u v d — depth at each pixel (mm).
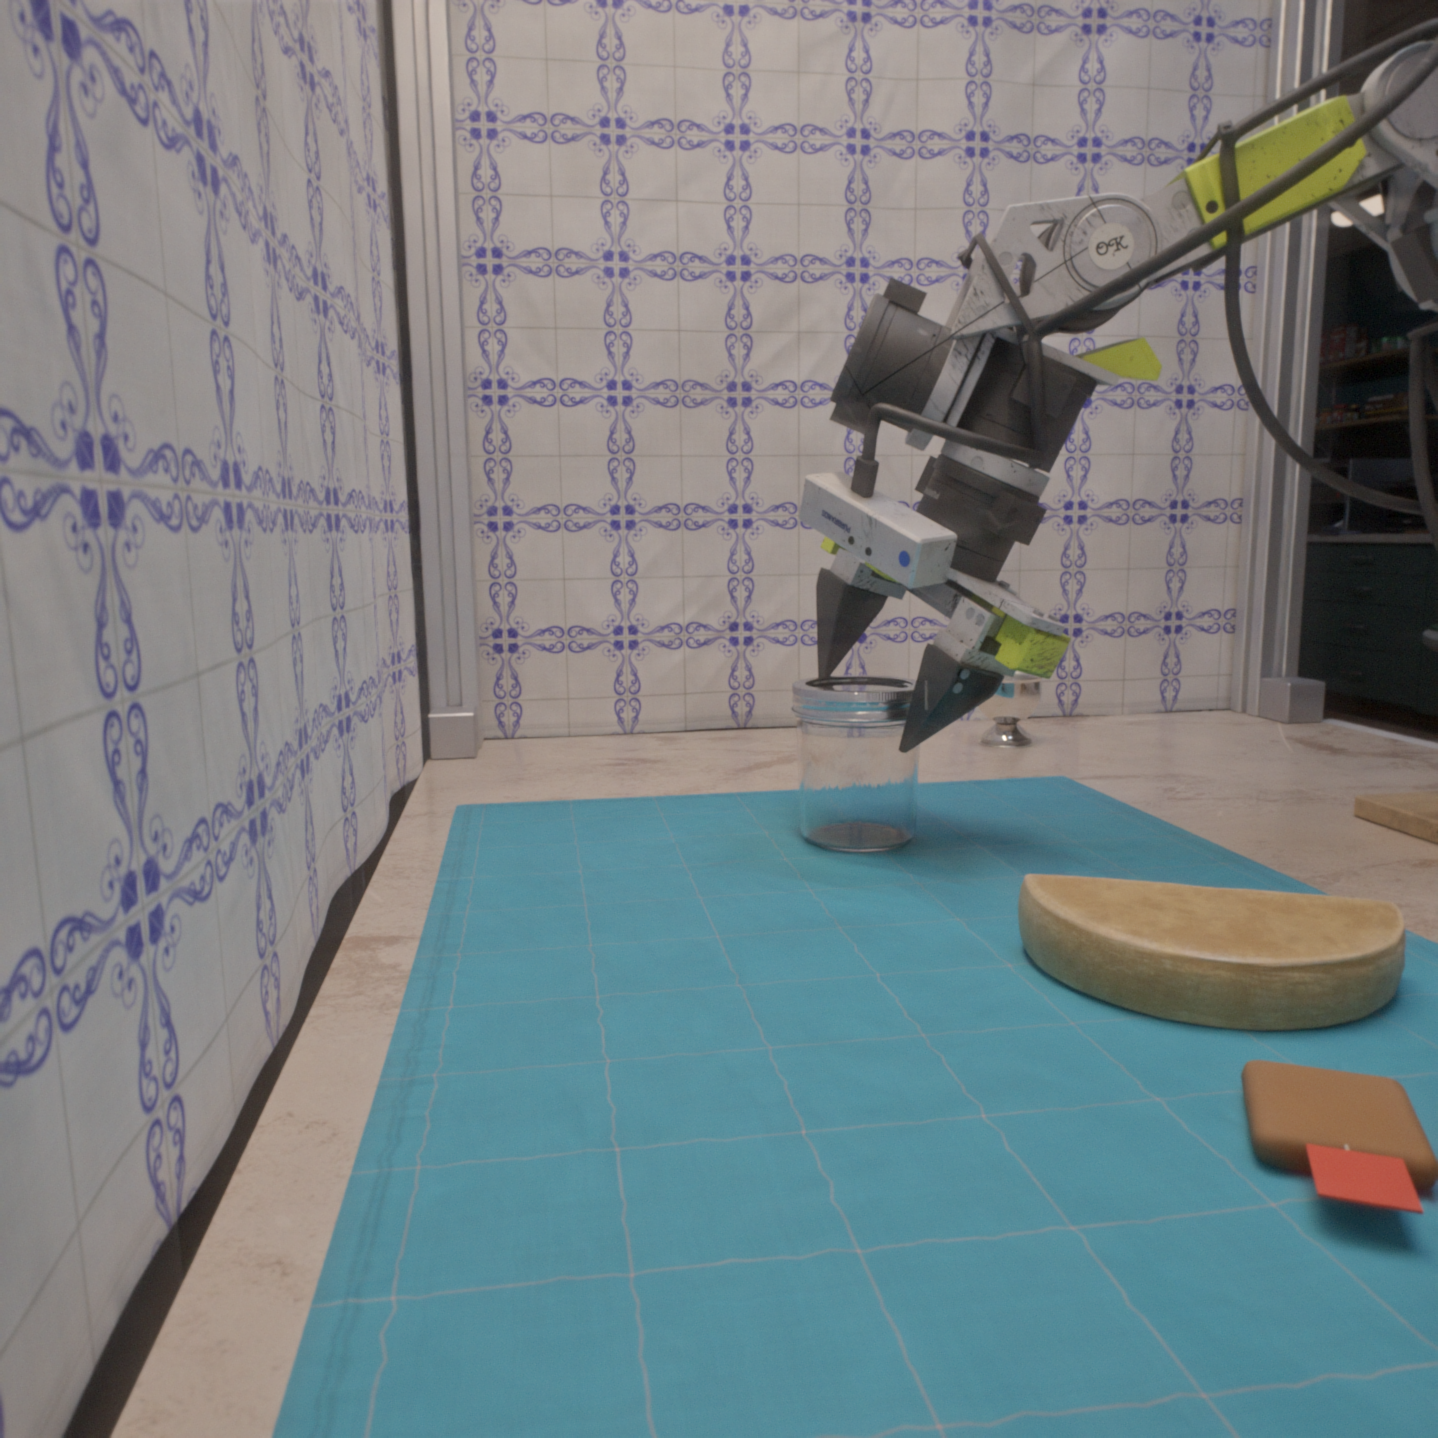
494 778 810
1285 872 567
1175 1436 216
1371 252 6239
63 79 246
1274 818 672
